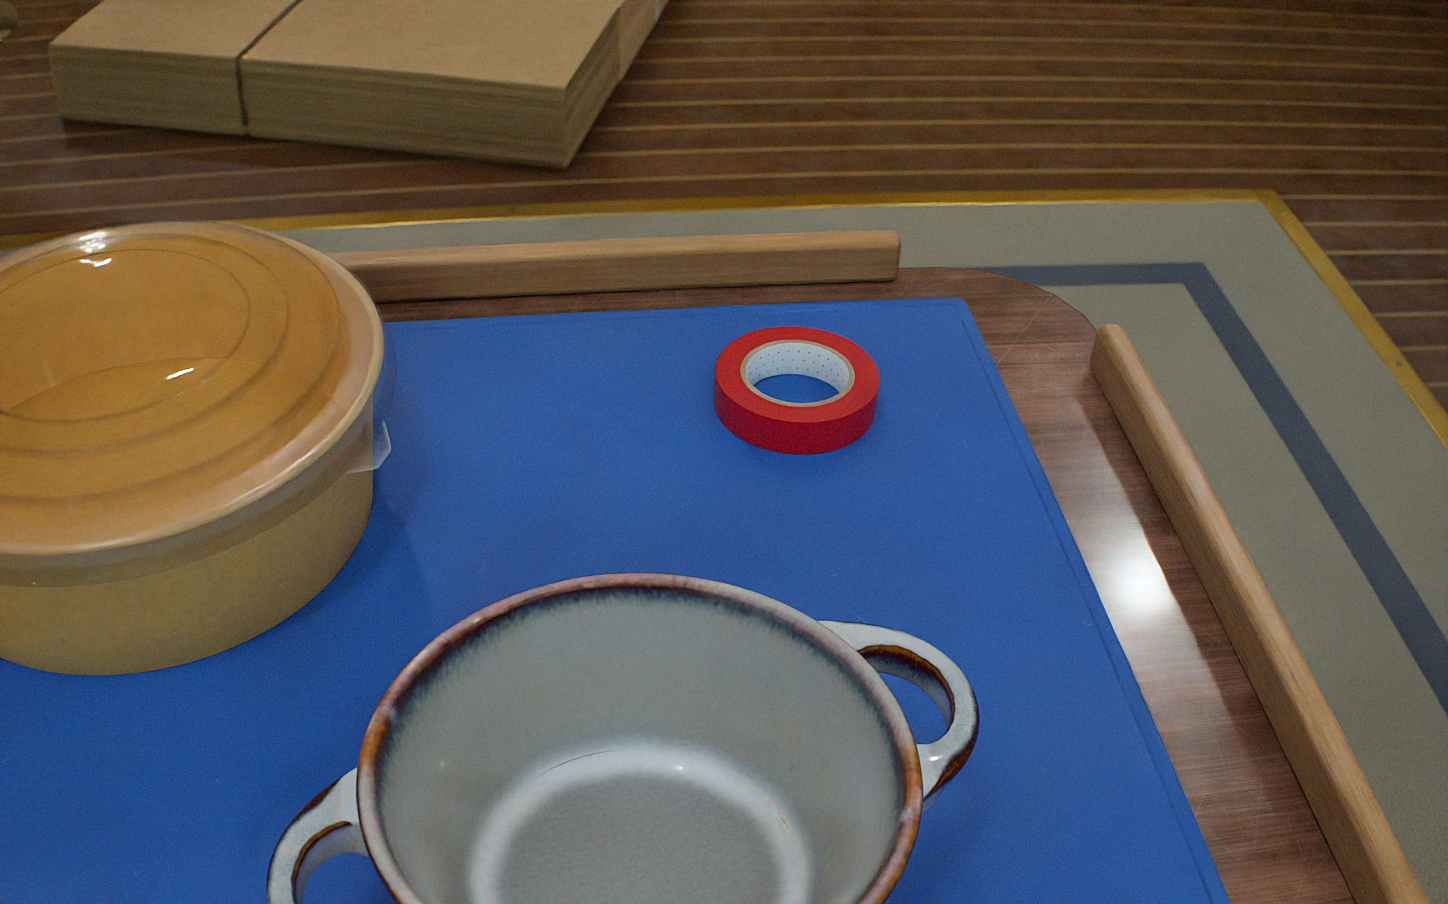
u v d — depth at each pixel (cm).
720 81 195.1
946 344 63.6
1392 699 116.0
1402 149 192.2
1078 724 47.9
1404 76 211.1
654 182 174.1
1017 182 178.1
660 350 62.5
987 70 201.8
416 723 40.4
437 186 171.9
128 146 178.0
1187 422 142.8
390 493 55.1
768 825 43.1
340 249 159.9
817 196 171.8
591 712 44.4
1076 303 157.6
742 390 58.0
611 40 187.4
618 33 189.2
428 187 171.6
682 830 43.0
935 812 45.0
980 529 54.9
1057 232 168.5
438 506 54.6
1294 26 222.2
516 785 43.3
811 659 42.4
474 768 42.3
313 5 186.0
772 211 168.9
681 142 181.8
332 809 37.7
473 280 64.4
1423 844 104.9
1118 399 59.9
